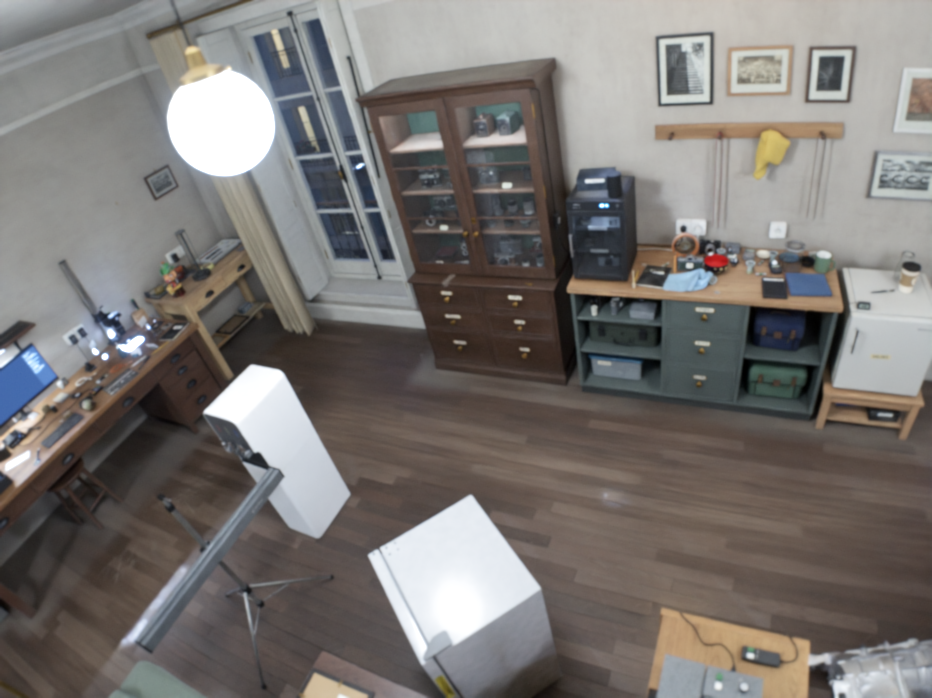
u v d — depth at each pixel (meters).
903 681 1.675
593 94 2.844
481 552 1.880
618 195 2.722
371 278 4.777
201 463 3.812
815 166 2.597
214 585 2.962
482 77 2.710
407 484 3.292
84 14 2.872
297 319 4.727
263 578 2.946
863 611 2.133
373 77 3.291
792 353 2.830
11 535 3.421
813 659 1.943
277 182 4.212
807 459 2.815
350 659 2.488
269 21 3.528
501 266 3.372
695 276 2.832
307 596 2.806
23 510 2.927
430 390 3.940
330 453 3.636
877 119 2.332
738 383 3.022
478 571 1.824
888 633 2.031
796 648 1.437
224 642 2.666
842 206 2.659
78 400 3.458
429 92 2.789
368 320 4.805
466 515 2.017
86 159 3.700
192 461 3.849
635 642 2.292
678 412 3.290
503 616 1.698
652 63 2.621
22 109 3.230
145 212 4.203
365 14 3.038
